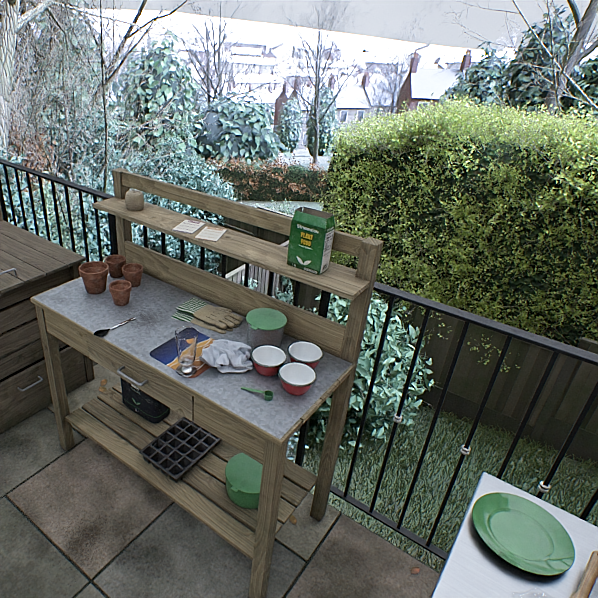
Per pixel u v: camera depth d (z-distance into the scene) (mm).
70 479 2276
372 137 5983
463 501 5007
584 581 984
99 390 2814
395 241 6251
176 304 1998
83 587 1853
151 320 1888
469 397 6233
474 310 6013
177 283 2120
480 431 6171
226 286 1938
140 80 22191
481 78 28474
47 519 2093
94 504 2163
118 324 1844
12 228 2810
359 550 2009
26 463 2350
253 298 1870
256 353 1647
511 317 5835
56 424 2578
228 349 1671
